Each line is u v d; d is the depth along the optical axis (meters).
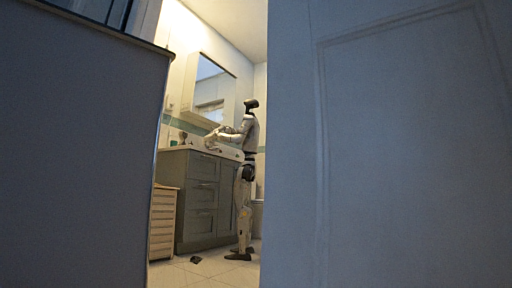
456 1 0.299
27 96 0.412
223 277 1.242
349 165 0.376
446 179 0.284
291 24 0.490
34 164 0.410
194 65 2.304
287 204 0.420
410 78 0.335
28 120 0.410
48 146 0.430
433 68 0.316
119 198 0.516
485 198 0.253
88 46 0.500
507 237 0.232
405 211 0.310
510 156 0.243
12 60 0.398
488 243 0.242
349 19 0.406
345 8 0.414
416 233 0.295
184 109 2.244
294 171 0.425
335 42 0.426
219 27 2.793
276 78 0.488
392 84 0.352
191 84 2.264
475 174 0.264
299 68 0.457
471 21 0.290
